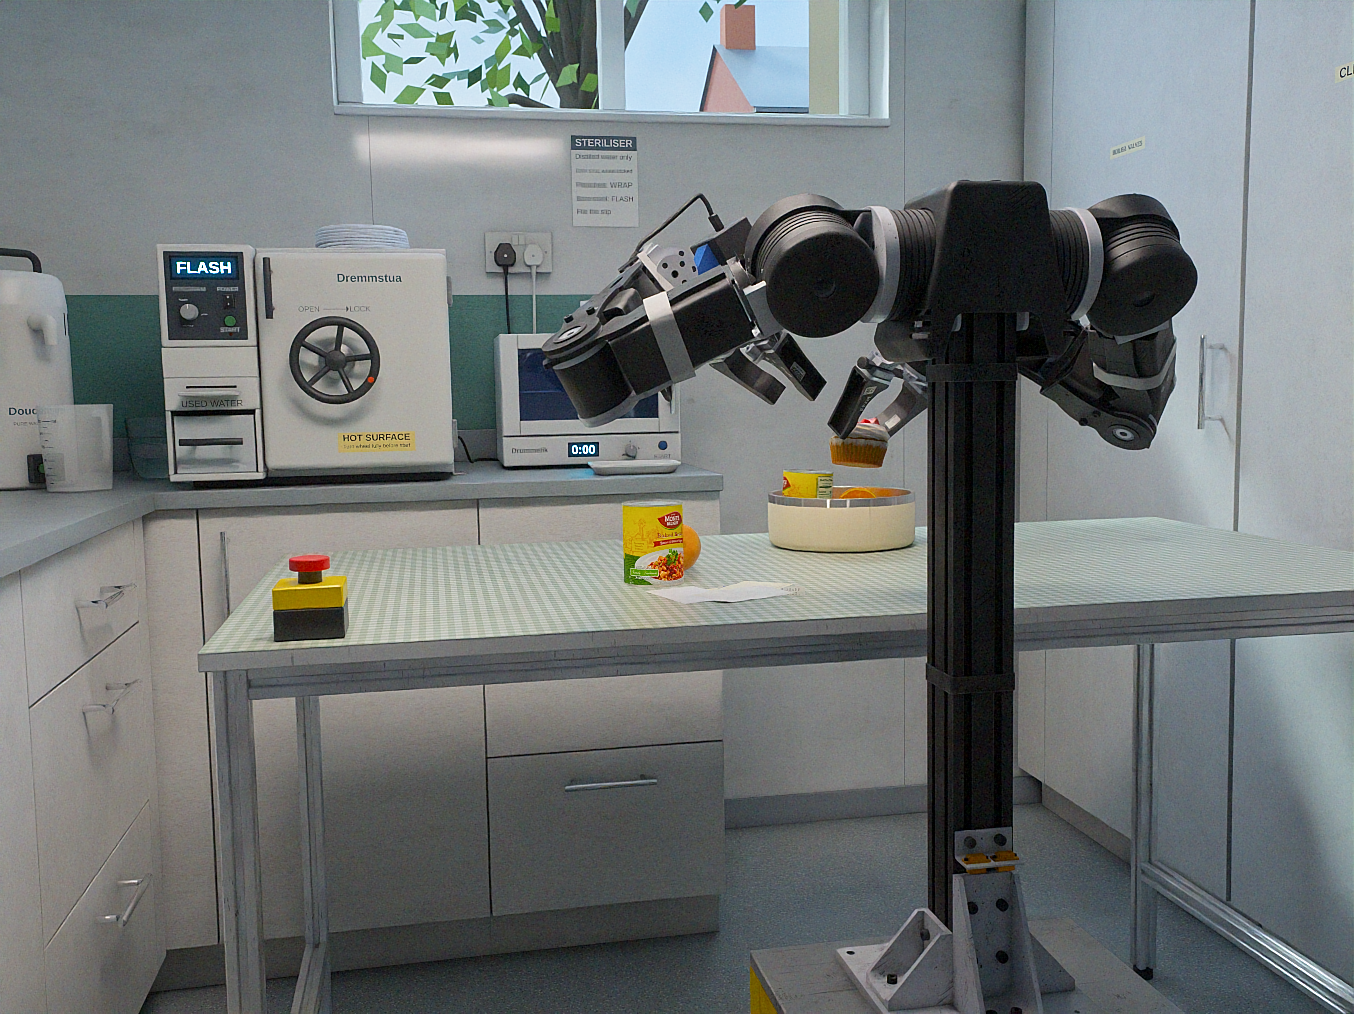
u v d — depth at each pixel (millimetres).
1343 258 1982
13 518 1729
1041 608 1383
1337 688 2029
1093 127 2697
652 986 2261
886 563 1724
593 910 2429
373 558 1869
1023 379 3050
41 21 2609
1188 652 2423
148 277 2691
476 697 2282
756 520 2995
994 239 1108
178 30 2658
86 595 1778
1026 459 3050
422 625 1338
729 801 3035
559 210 2839
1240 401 2253
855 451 1389
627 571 1573
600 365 1128
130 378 2699
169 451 2136
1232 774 2320
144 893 2057
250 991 1267
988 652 1171
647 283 1242
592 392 1134
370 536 2219
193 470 2151
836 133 2943
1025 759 3117
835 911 2564
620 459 2557
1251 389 2210
